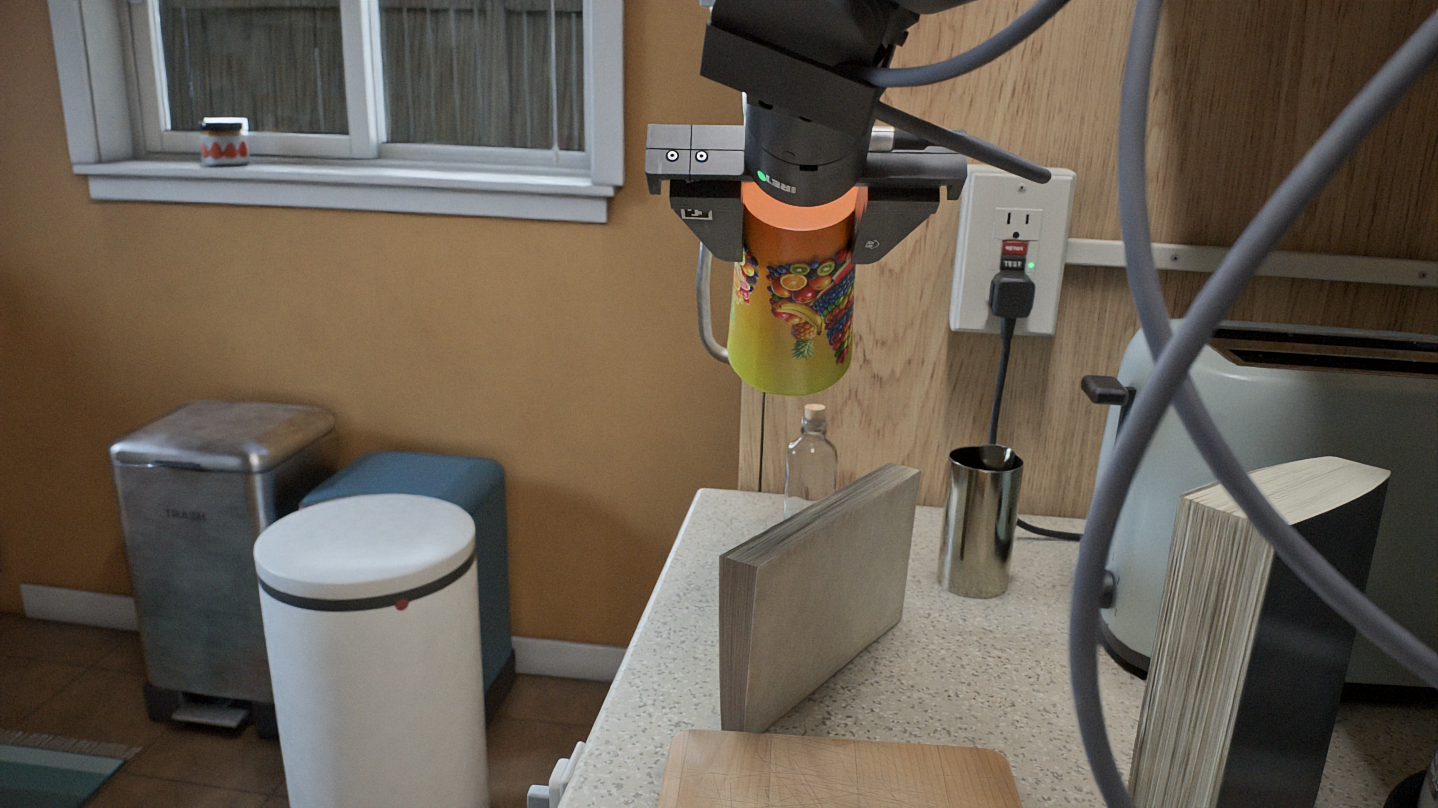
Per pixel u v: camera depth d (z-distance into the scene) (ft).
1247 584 1.346
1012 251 2.441
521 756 6.475
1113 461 0.666
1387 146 2.394
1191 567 1.400
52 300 6.930
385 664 4.658
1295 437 1.798
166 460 5.969
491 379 6.703
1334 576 0.718
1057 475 2.751
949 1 1.051
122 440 6.039
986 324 2.512
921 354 2.693
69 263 6.825
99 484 7.349
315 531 4.883
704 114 6.006
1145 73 0.748
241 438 6.079
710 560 2.445
